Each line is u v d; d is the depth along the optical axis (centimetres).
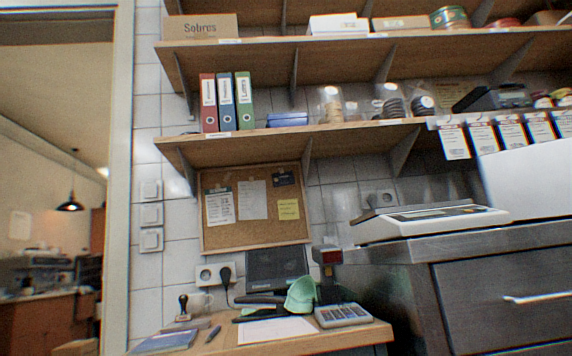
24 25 134.0
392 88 105.4
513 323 49.2
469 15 146.6
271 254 96.8
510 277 51.4
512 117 99.1
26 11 129.4
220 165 113.8
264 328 63.6
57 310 321.9
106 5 132.8
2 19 131.1
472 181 123.3
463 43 115.6
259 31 136.5
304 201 112.9
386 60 118.2
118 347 94.7
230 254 107.2
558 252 53.4
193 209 110.6
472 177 123.8
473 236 50.9
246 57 108.0
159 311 99.9
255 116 123.8
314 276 107.2
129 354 52.9
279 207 111.9
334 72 123.5
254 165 115.4
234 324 72.7
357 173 120.2
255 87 126.9
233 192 112.2
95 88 336.1
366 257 68.9
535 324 49.5
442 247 49.9
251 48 103.9
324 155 117.4
